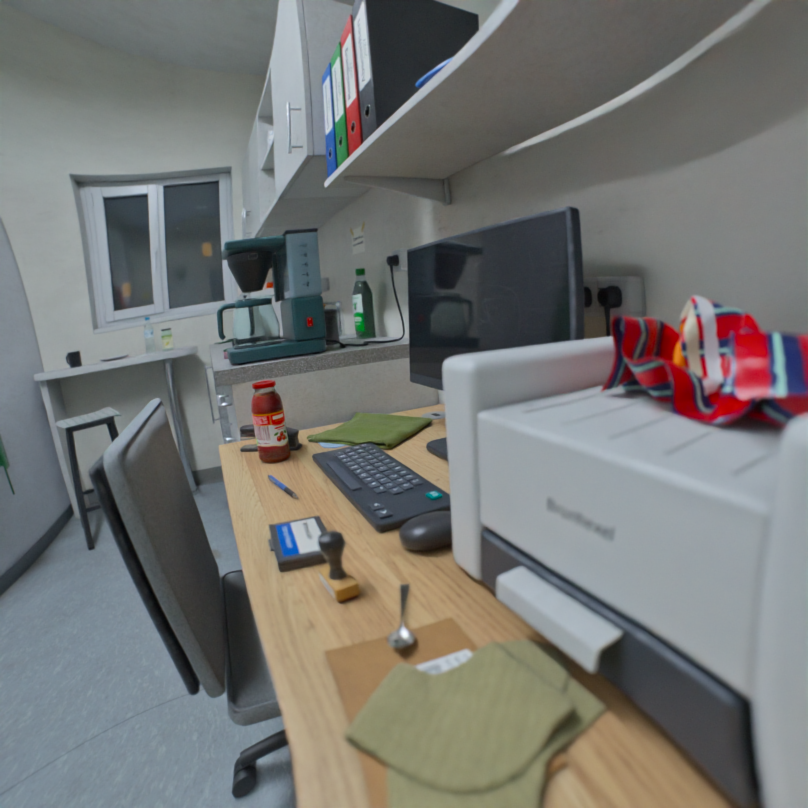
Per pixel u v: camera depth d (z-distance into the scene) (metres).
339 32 1.043
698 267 0.538
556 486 0.318
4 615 1.459
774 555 0.168
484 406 0.406
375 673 0.327
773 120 0.436
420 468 0.821
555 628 0.286
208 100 2.393
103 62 2.156
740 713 0.197
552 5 0.385
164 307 2.641
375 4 0.694
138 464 0.530
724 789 0.212
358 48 0.748
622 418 0.337
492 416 0.387
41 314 2.204
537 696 0.264
